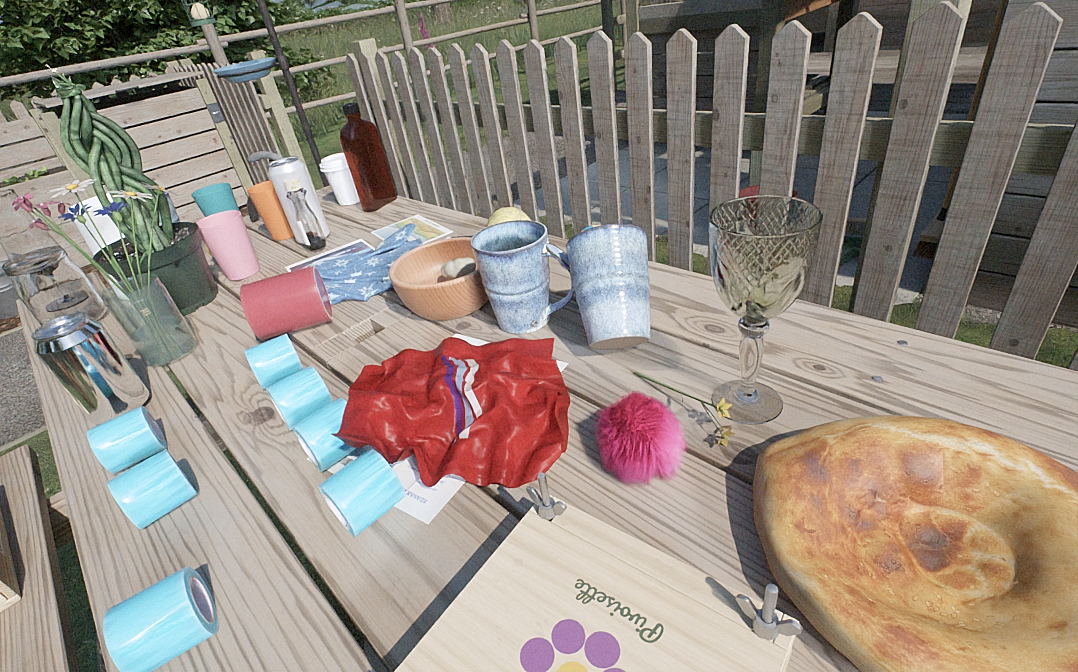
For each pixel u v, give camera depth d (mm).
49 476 1710
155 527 492
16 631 747
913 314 1719
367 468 442
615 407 461
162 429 617
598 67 1400
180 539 476
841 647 305
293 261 989
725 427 485
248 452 560
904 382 501
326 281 829
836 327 584
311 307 723
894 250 1104
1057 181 879
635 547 356
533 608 332
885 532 359
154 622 359
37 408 2072
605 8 4935
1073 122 1370
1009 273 1615
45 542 882
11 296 2836
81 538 495
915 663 280
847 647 301
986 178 943
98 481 558
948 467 374
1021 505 346
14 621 761
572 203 1710
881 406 484
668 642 304
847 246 2156
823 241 1199
